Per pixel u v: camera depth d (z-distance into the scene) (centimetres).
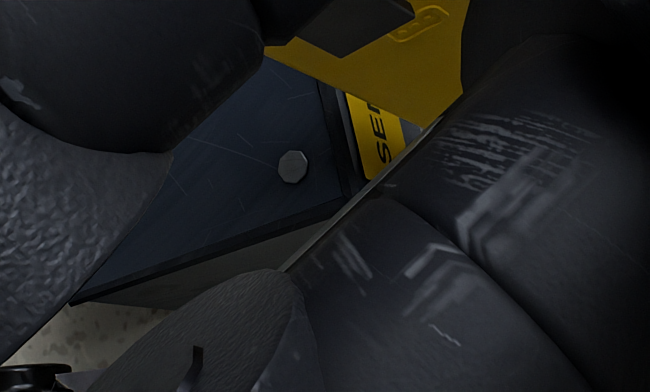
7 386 24.3
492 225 6.2
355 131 21.8
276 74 21.8
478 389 6.0
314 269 6.6
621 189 6.2
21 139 5.4
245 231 21.7
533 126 6.4
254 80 22.0
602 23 6.8
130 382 6.9
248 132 22.0
